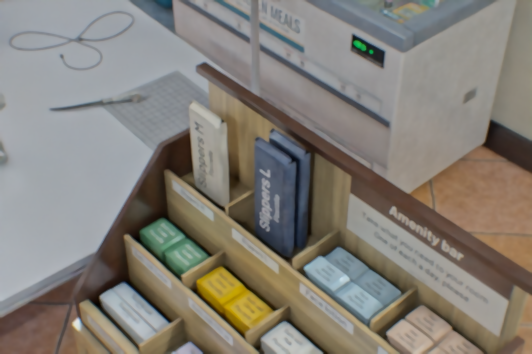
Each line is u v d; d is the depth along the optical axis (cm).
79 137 255.6
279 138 171.3
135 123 260.6
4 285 211.1
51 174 242.7
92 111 265.5
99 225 227.0
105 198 235.1
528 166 361.1
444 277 159.6
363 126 319.4
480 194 351.5
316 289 170.5
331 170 172.2
